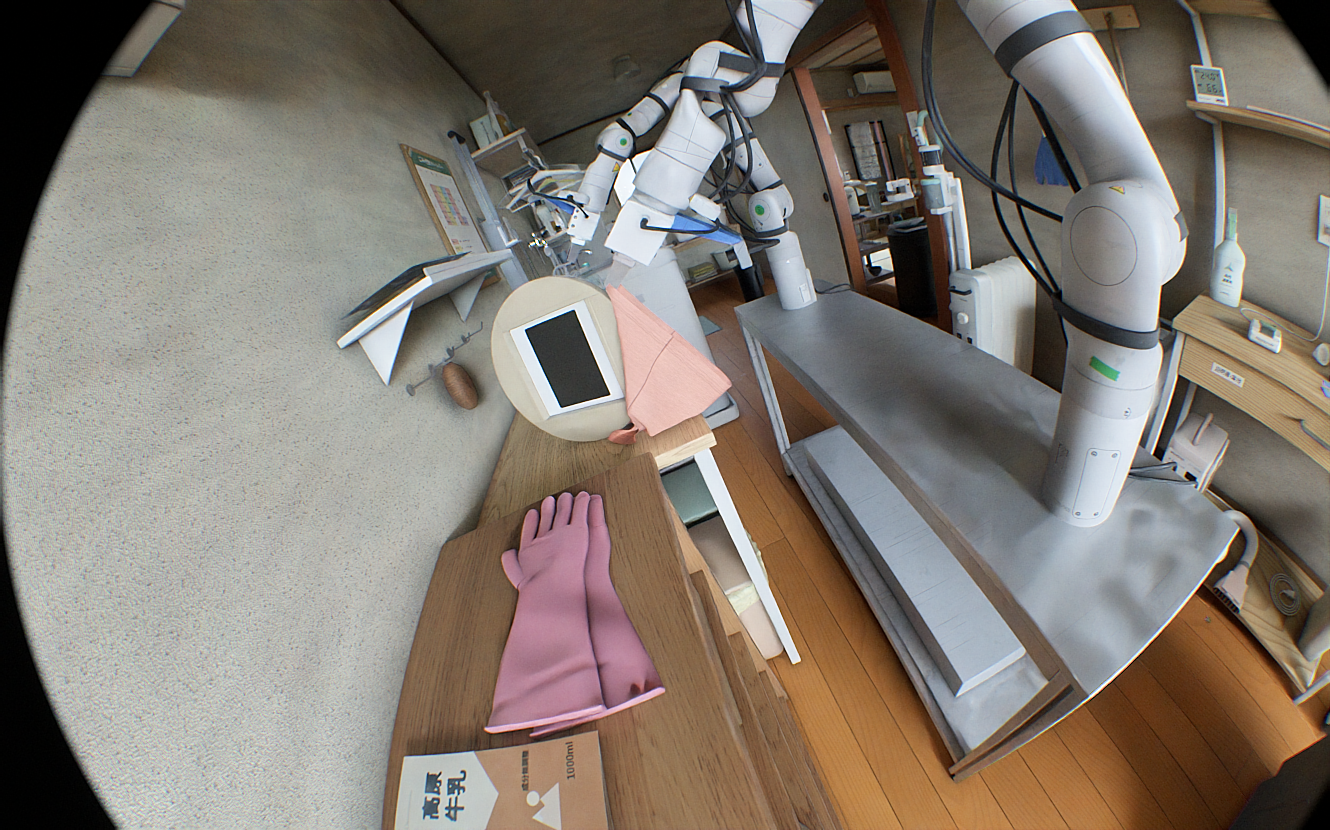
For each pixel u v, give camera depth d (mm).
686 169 390
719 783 168
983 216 1313
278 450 242
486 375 823
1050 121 765
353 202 437
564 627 275
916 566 837
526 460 676
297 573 220
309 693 174
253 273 229
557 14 1220
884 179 4581
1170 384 567
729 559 844
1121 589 237
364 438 378
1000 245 1309
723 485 607
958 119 1117
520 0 973
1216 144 275
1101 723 499
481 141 1356
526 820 157
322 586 243
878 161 4432
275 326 262
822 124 2018
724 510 632
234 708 103
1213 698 330
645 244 436
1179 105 321
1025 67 161
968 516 382
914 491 464
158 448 109
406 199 634
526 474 634
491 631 308
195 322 153
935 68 1032
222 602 135
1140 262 155
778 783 294
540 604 300
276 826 74
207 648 105
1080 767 453
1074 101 154
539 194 730
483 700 248
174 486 119
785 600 1163
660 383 560
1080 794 404
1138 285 165
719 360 2776
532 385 622
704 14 1715
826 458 1246
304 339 307
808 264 3067
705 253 4591
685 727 202
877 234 4618
